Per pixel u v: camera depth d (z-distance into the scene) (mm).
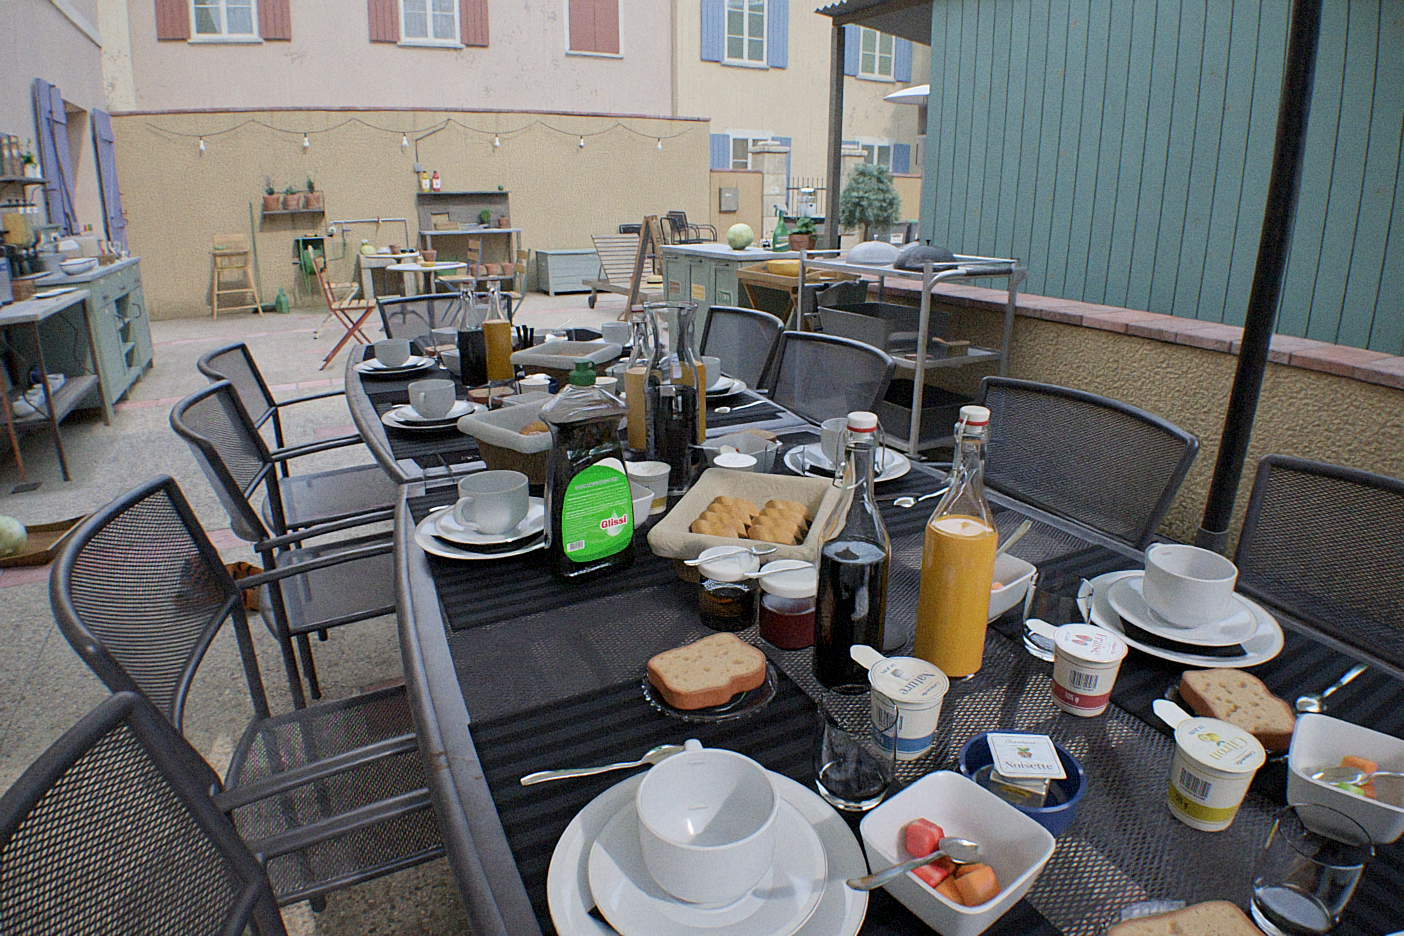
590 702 726
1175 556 857
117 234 7489
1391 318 2558
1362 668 736
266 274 8953
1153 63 3193
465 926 1296
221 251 8088
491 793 610
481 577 967
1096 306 3285
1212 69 2974
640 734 683
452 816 587
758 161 11806
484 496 1008
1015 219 4005
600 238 8759
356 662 2077
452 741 672
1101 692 691
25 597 2340
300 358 6166
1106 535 1405
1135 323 2839
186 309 8622
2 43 4331
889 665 672
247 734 1138
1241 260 3023
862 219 9301
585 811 564
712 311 2788
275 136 8586
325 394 2277
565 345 2064
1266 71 2786
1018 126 3886
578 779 627
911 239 12750
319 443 1821
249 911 615
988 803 528
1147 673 763
